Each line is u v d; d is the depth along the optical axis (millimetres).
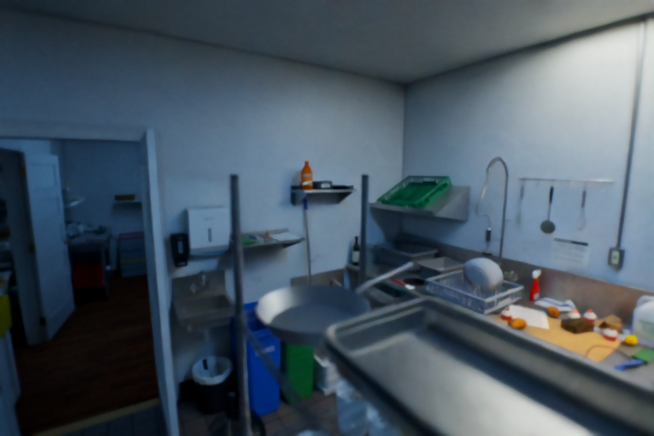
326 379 2567
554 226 2248
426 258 3035
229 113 2441
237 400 1729
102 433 2132
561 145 2172
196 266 2452
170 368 1622
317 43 2310
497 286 2330
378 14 1866
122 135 2075
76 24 1876
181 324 2075
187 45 2224
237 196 789
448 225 3035
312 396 2563
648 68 1746
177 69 2210
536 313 2071
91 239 4246
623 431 415
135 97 2097
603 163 1973
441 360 594
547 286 2286
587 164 2048
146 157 1554
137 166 5742
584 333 1798
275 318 802
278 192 2743
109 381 2688
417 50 2421
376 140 3249
